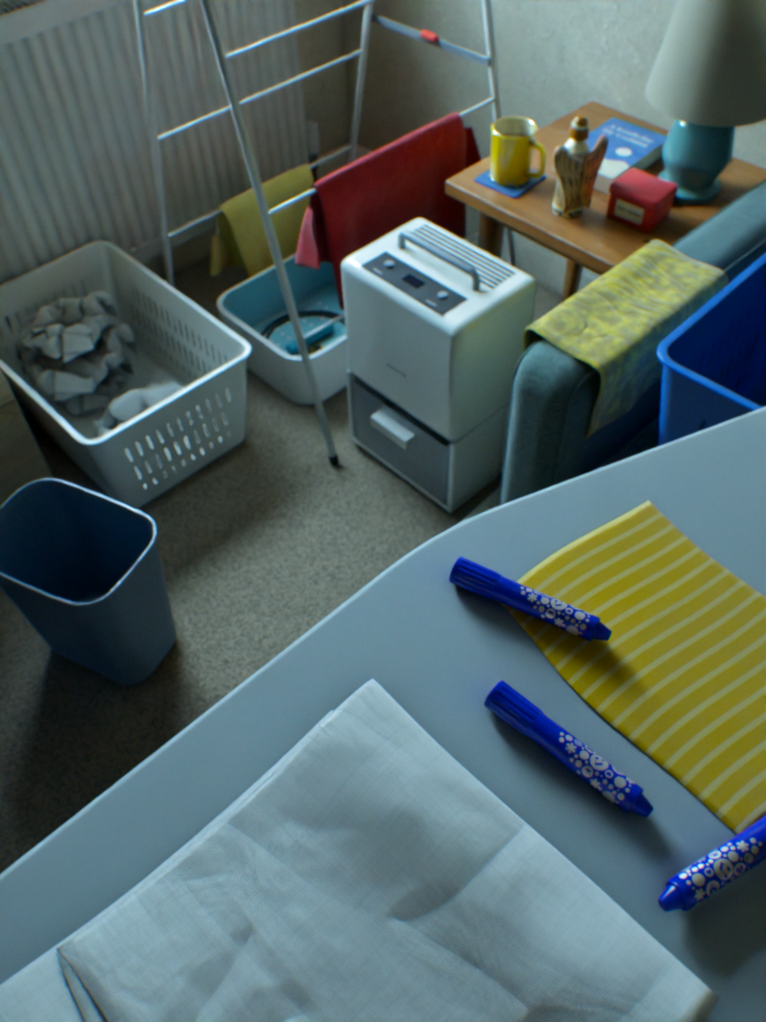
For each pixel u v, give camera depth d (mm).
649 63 1723
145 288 1953
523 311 1518
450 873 434
